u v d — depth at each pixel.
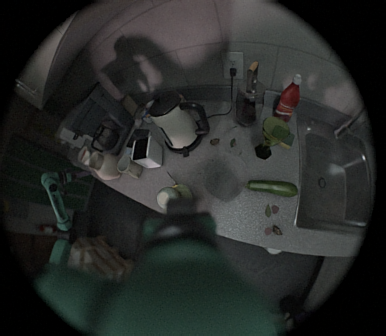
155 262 0.057
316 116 0.333
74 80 0.563
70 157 1.009
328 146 0.327
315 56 0.140
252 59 0.289
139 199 0.512
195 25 0.229
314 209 0.374
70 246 0.364
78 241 1.106
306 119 0.357
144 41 0.315
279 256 0.835
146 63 0.433
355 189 0.232
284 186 0.298
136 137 0.616
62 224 0.357
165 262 0.058
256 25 0.165
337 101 0.204
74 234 0.411
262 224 0.329
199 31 0.249
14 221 0.682
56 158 1.288
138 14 0.192
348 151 0.253
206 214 0.145
